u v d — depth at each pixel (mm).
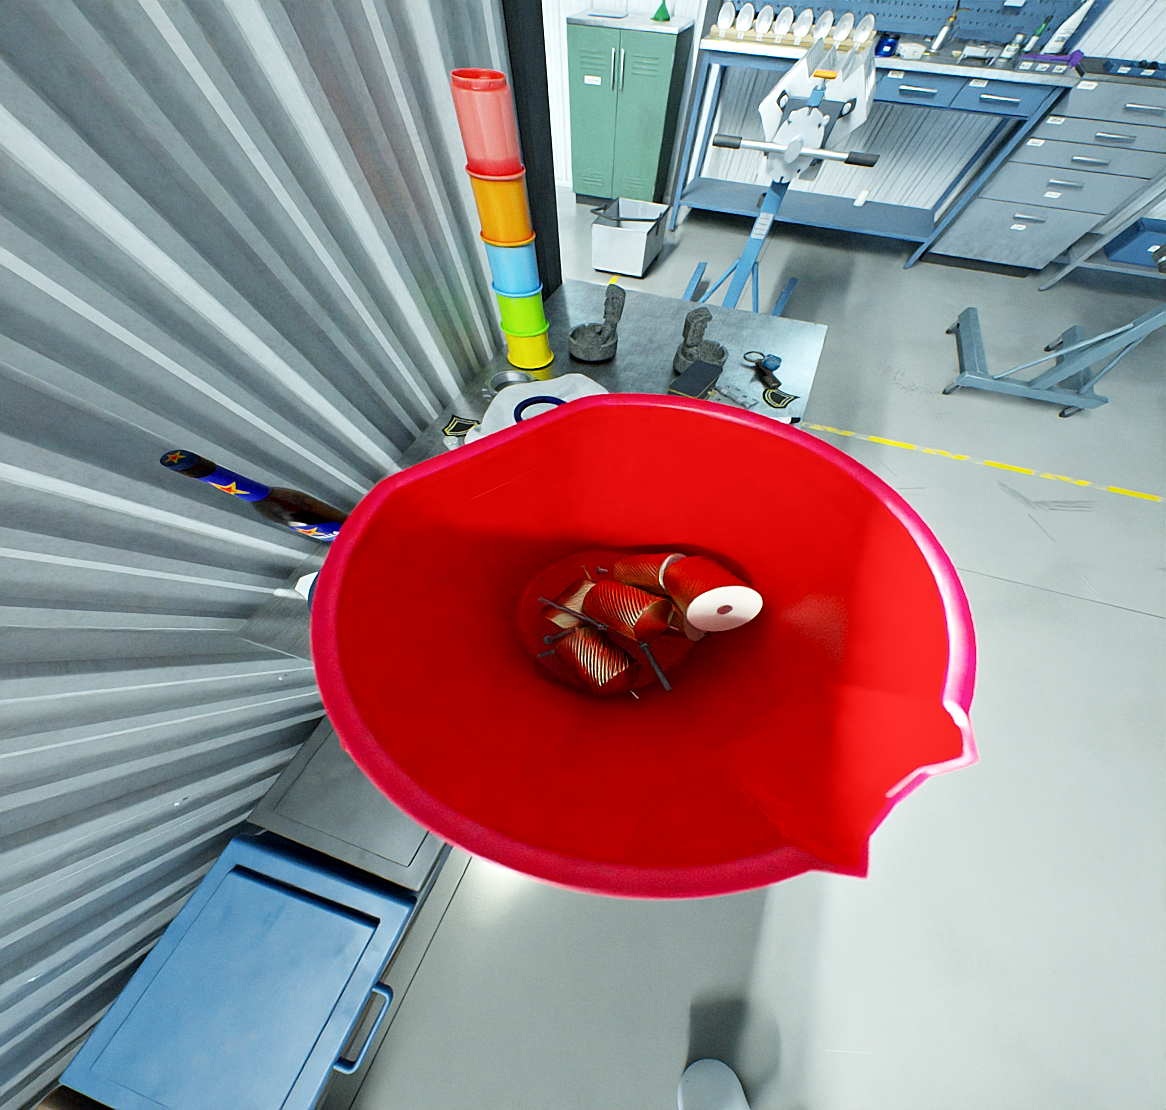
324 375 407
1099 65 1738
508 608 384
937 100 1800
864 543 179
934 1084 831
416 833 540
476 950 916
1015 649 1298
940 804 1079
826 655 192
